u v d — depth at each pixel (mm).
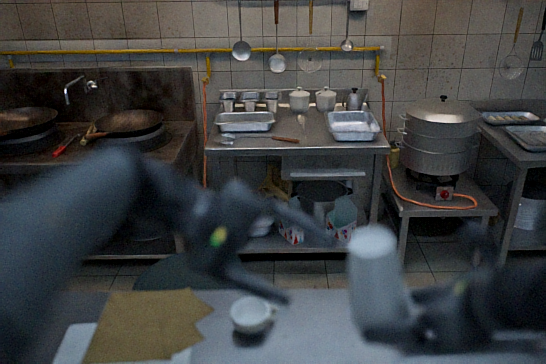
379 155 2295
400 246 2581
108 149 500
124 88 2774
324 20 2701
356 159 2306
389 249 586
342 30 2726
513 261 2740
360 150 2254
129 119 2671
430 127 2431
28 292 273
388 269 593
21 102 2810
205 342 1070
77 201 365
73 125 2815
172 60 2799
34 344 275
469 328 517
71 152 2435
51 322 1133
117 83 2761
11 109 2663
